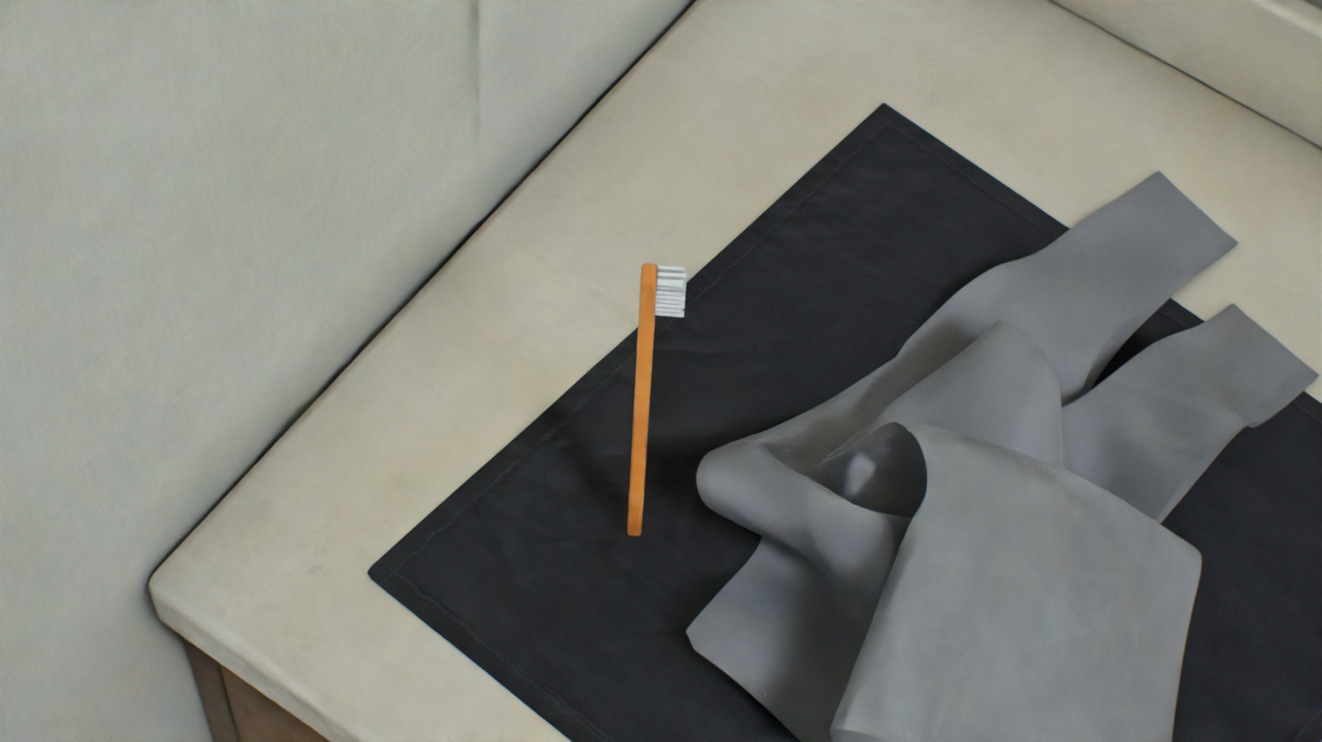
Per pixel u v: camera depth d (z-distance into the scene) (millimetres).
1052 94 1204
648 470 1074
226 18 870
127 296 911
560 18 1115
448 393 1094
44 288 858
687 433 1085
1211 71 1198
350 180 1020
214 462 1046
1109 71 1214
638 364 949
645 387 959
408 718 1005
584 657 1023
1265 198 1173
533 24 1094
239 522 1054
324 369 1093
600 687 1015
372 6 958
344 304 1076
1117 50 1222
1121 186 1174
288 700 1024
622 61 1203
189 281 947
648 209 1155
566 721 1006
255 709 1104
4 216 813
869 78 1205
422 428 1084
